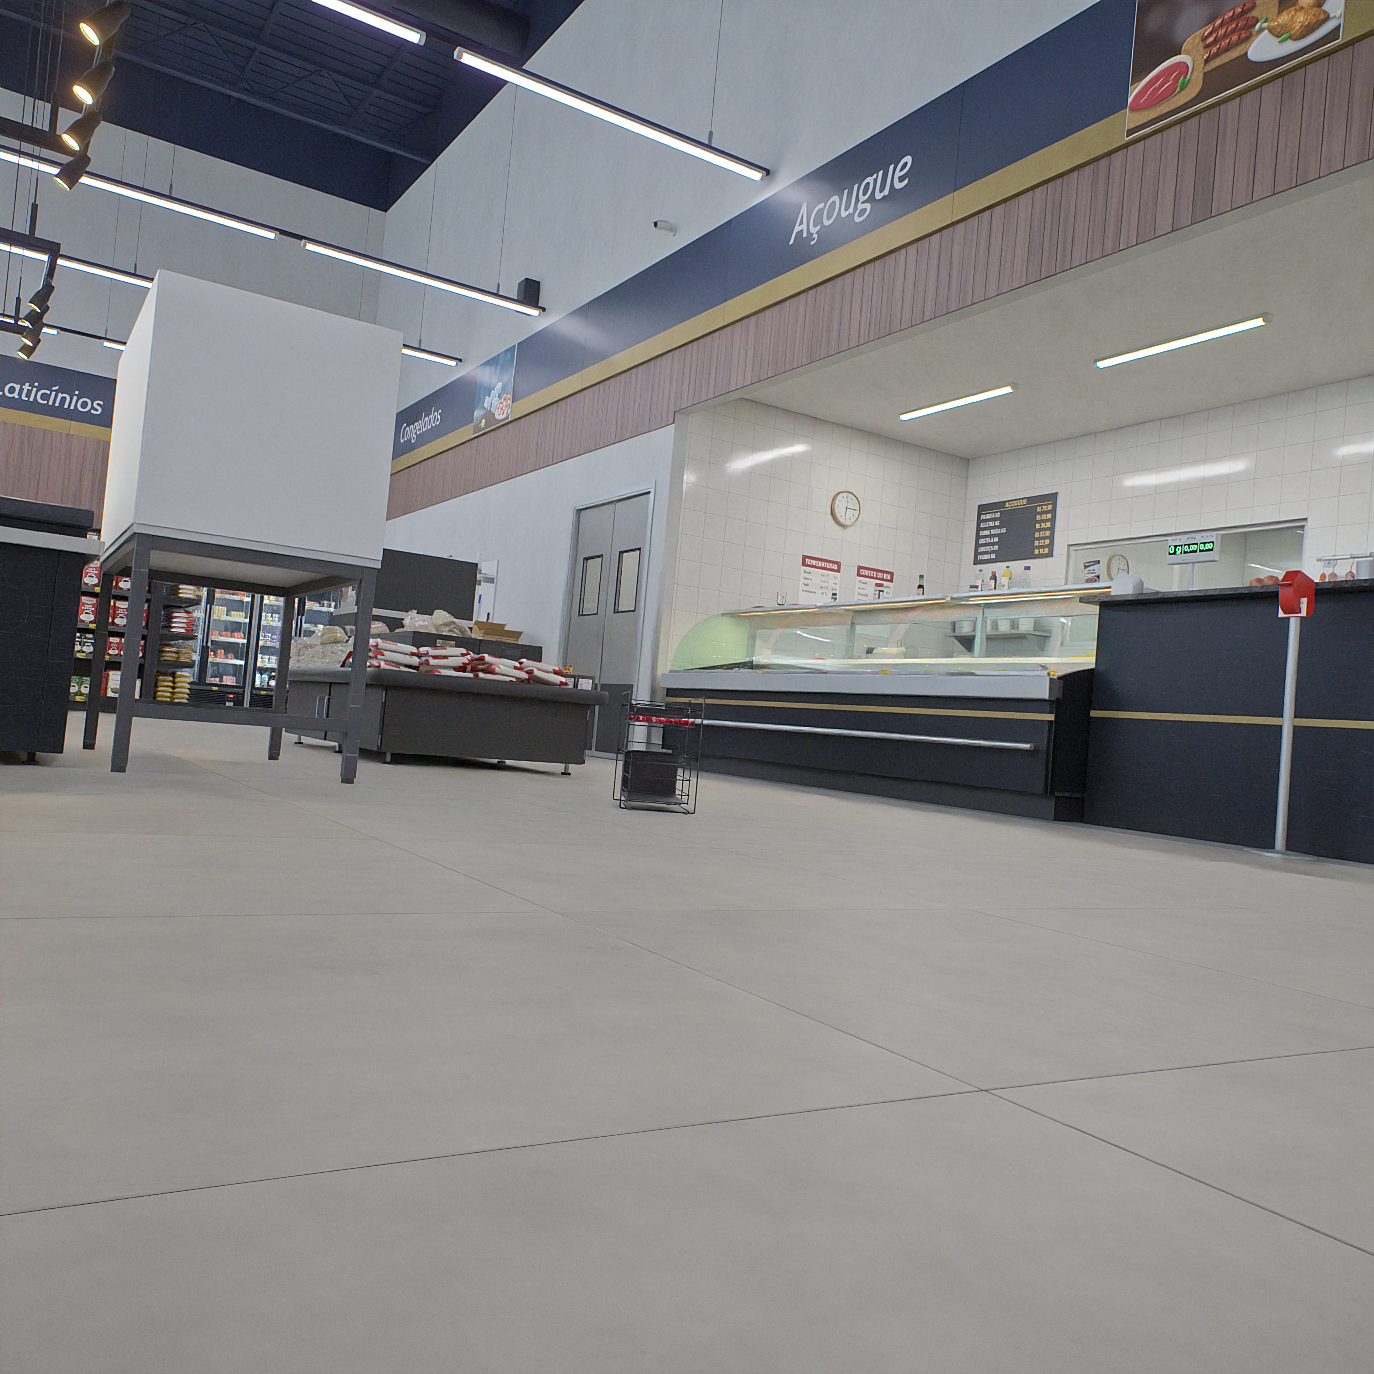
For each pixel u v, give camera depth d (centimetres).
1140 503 911.0
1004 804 611.3
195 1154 73.1
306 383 397.8
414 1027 105.7
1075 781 587.6
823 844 331.8
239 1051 94.5
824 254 754.2
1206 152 525.0
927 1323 59.8
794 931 176.7
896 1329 58.8
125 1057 90.7
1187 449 880.8
